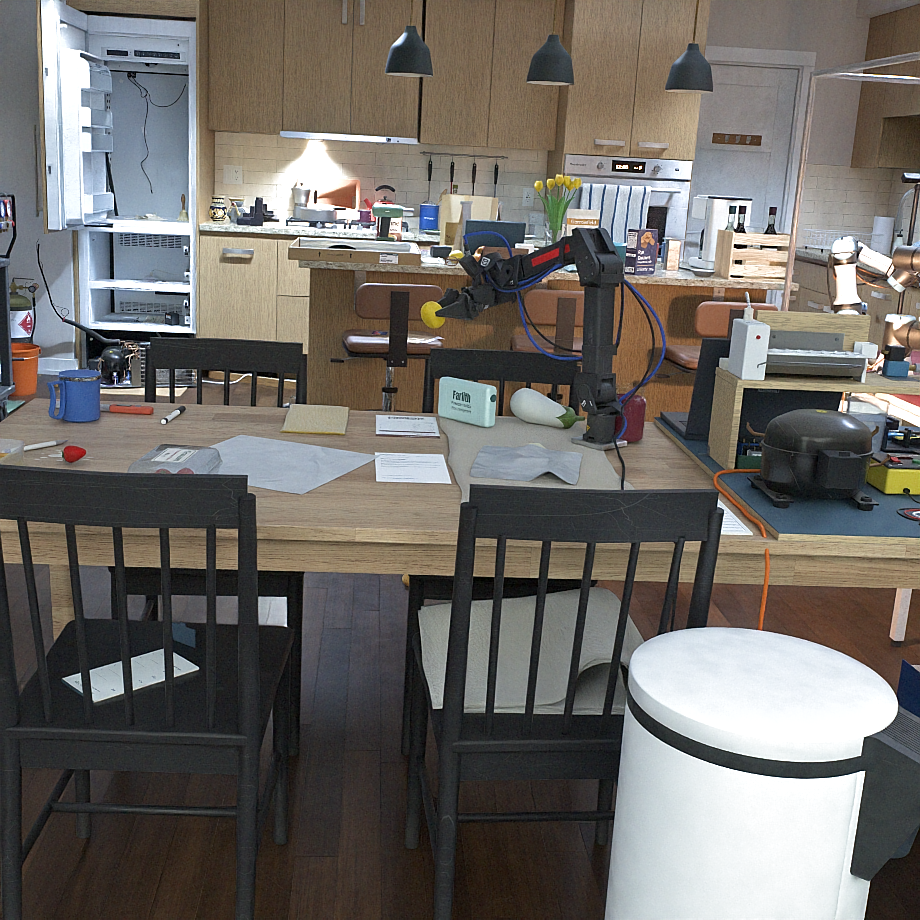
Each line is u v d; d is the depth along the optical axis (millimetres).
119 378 6531
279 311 6839
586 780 2583
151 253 7267
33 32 6349
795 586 3898
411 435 2502
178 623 2181
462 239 5301
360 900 2123
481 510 1662
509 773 1827
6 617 1705
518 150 7306
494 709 1896
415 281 5044
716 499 1701
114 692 1881
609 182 6767
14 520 1819
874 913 2165
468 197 5484
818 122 7384
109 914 2047
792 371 2259
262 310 6831
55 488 1623
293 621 2547
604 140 6672
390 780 2539
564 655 1980
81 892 2103
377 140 6765
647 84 6644
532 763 1827
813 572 1988
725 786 1393
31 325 6584
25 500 1631
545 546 1683
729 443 2268
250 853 1812
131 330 6854
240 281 6782
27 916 2030
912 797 1371
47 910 2048
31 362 6173
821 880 1415
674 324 5161
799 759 1365
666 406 5253
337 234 6734
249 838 1807
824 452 1996
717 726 1385
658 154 6746
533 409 2621
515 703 1903
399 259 4728
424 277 5042
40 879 2133
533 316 4473
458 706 1772
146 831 2301
